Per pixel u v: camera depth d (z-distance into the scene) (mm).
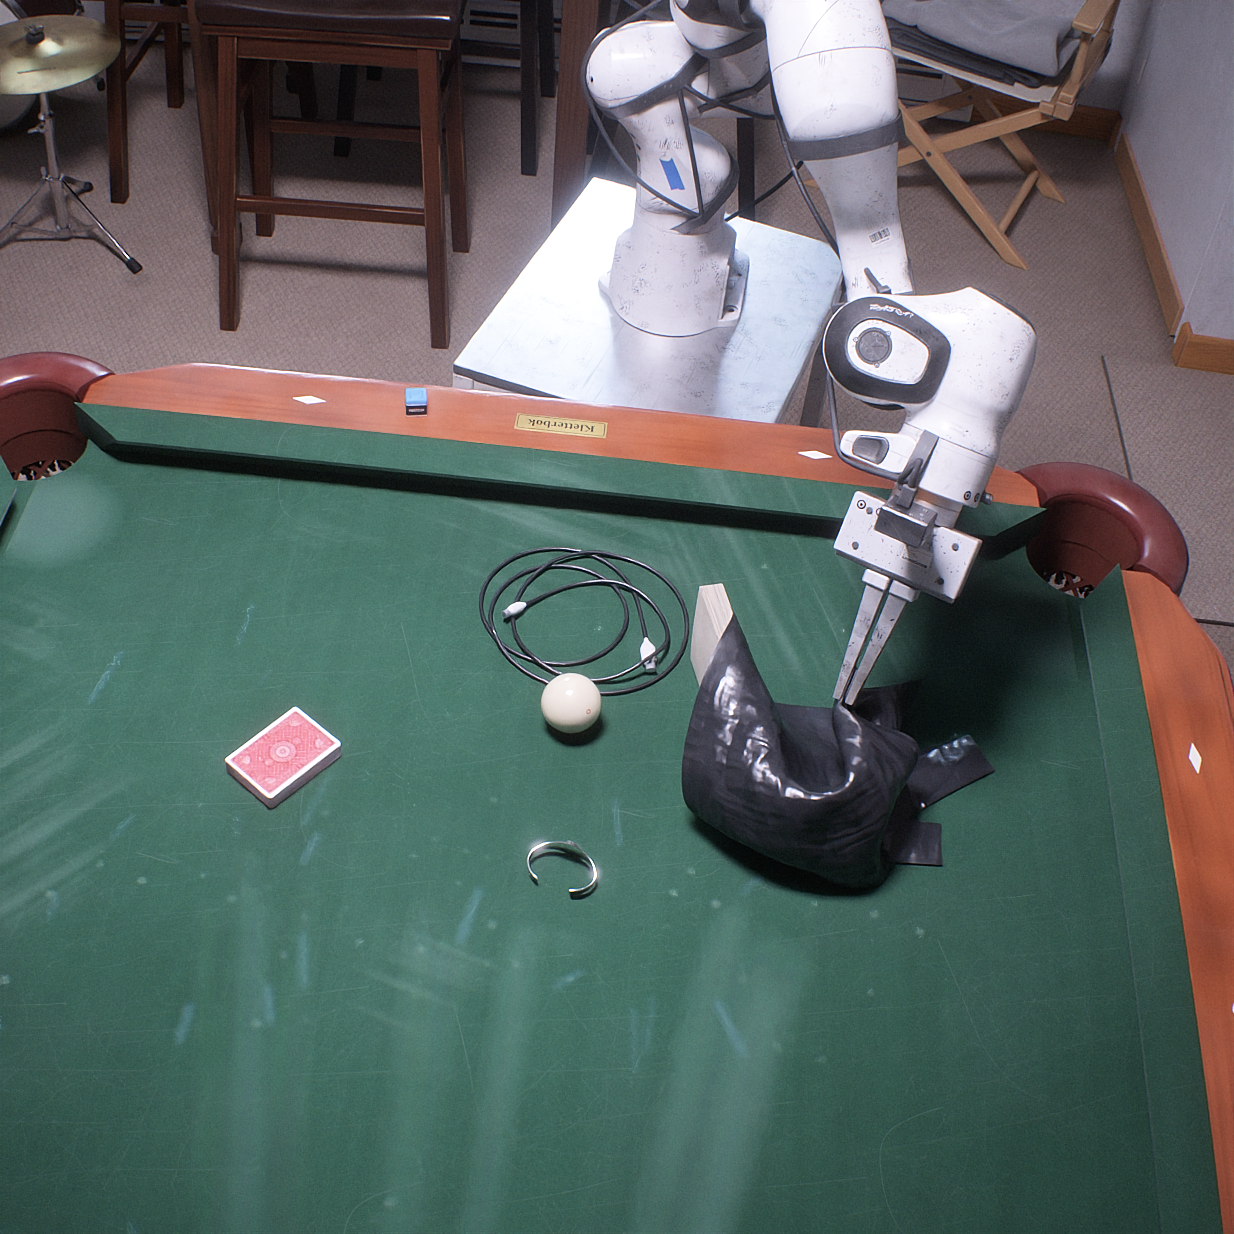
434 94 2740
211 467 1742
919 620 1655
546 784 1484
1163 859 1413
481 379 1920
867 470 1388
